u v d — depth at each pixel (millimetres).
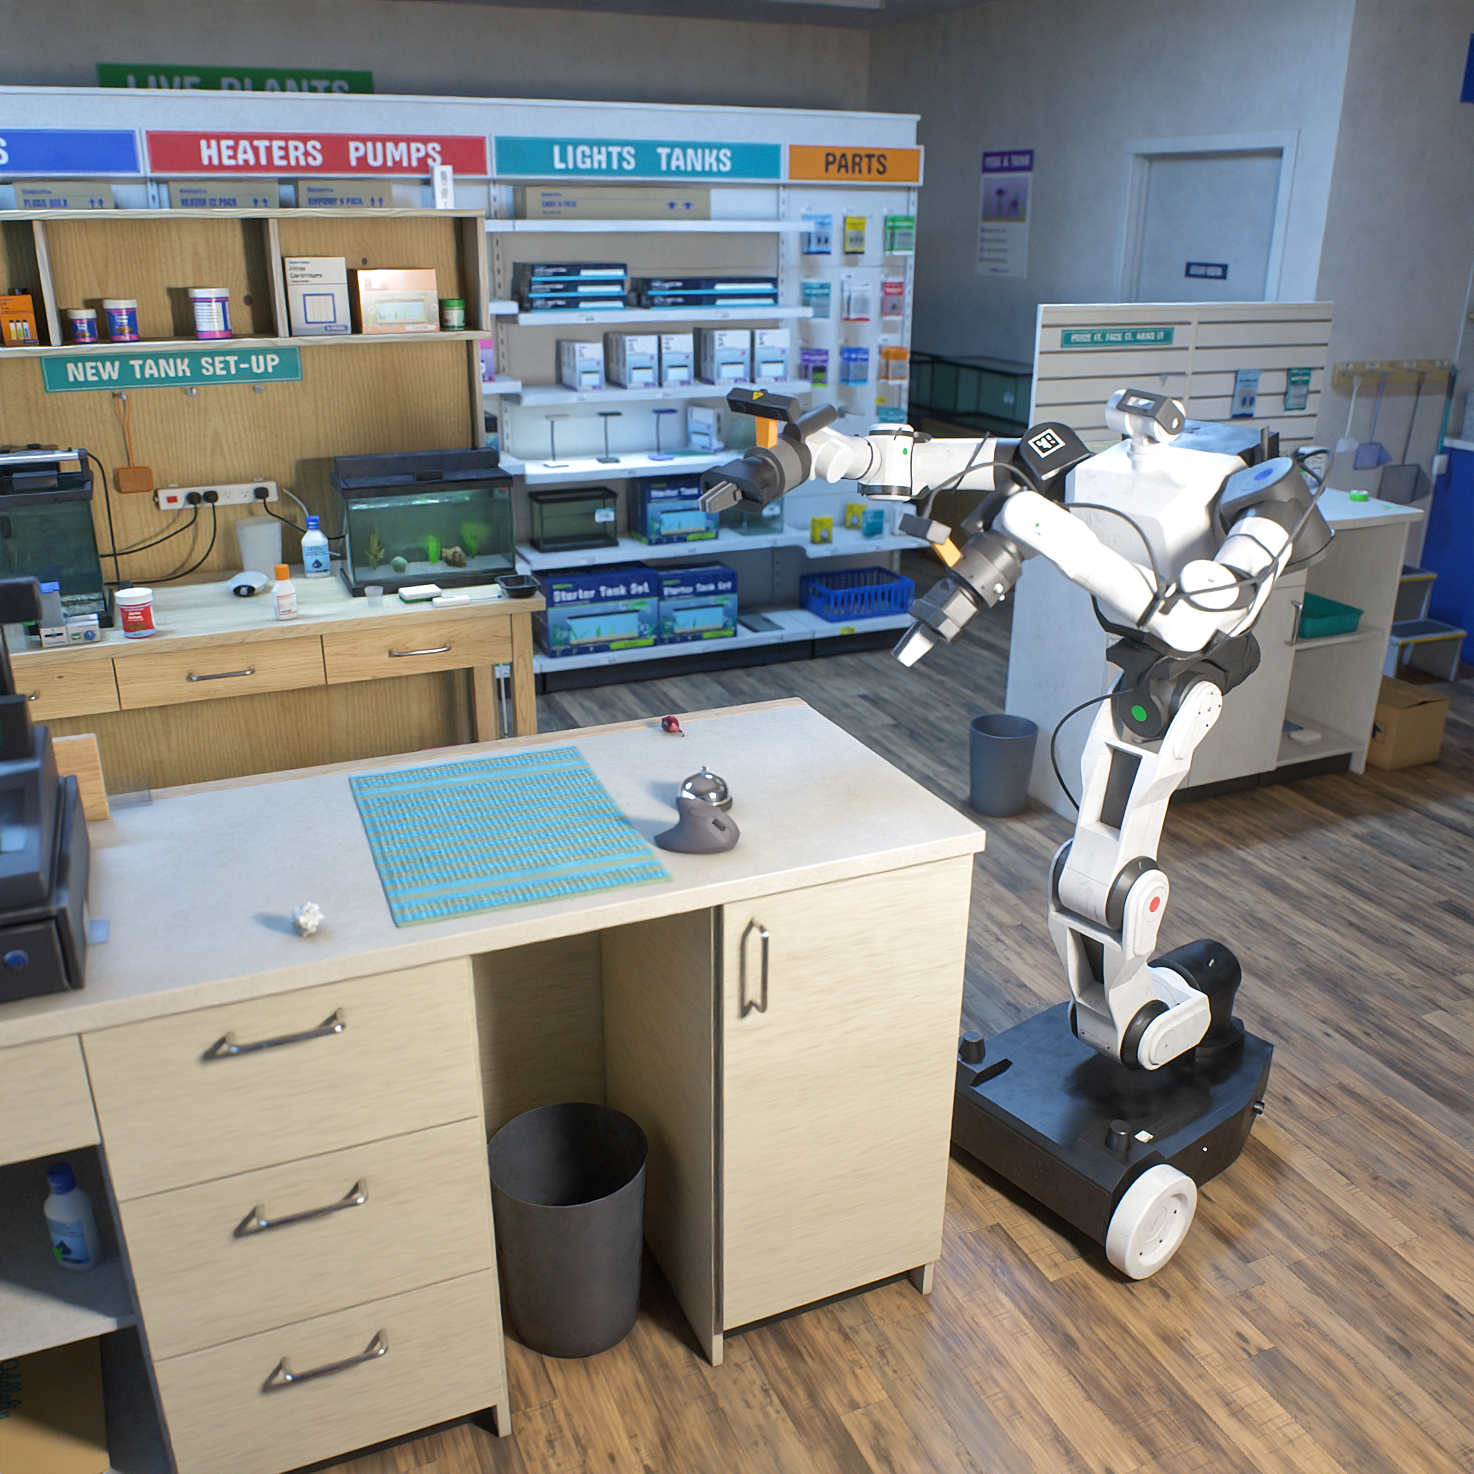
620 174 4888
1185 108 5484
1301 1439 2003
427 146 4593
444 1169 1773
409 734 3811
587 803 1994
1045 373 3935
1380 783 4378
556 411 5151
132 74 6273
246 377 3318
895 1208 2150
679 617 5248
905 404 5732
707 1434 2014
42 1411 1864
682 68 7293
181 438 3306
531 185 4828
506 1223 2066
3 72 6068
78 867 1643
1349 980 3237
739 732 2279
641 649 5214
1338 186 4896
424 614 3115
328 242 3288
